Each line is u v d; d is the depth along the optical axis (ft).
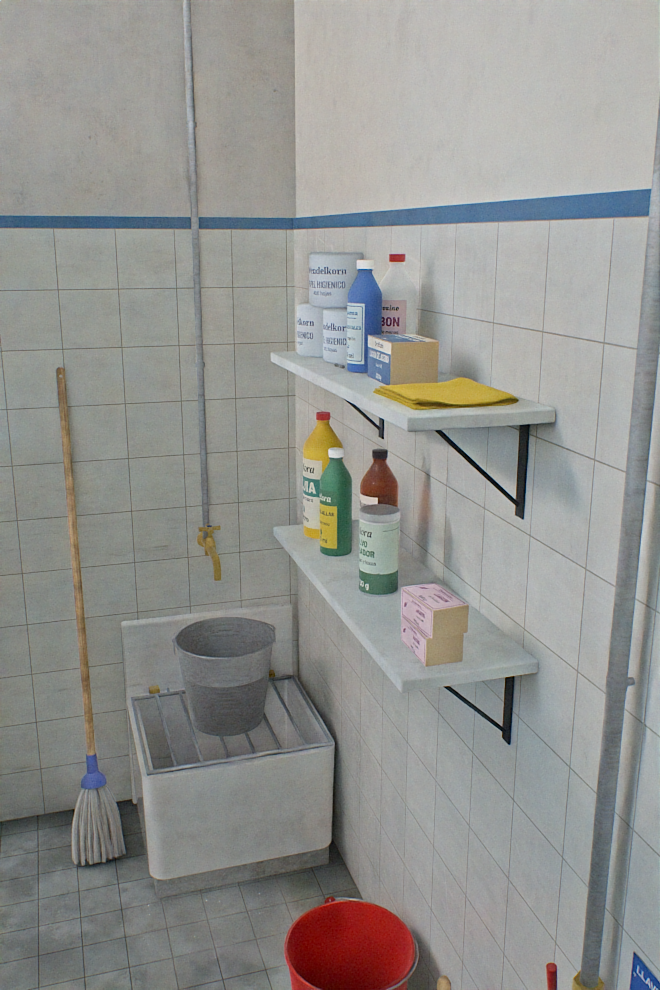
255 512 8.675
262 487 8.631
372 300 5.129
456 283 5.043
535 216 4.177
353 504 7.098
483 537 4.970
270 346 8.307
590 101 3.764
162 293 7.905
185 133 7.654
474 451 4.993
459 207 4.912
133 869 8.050
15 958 7.052
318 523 6.251
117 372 7.963
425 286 5.450
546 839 4.560
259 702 7.917
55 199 7.488
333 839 8.448
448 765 5.690
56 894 7.742
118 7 7.266
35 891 7.777
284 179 7.990
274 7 7.609
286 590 8.979
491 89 4.550
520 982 4.965
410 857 6.487
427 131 5.313
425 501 5.711
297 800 7.788
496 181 4.575
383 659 4.503
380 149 6.042
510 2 4.310
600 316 3.770
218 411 8.318
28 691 8.462
